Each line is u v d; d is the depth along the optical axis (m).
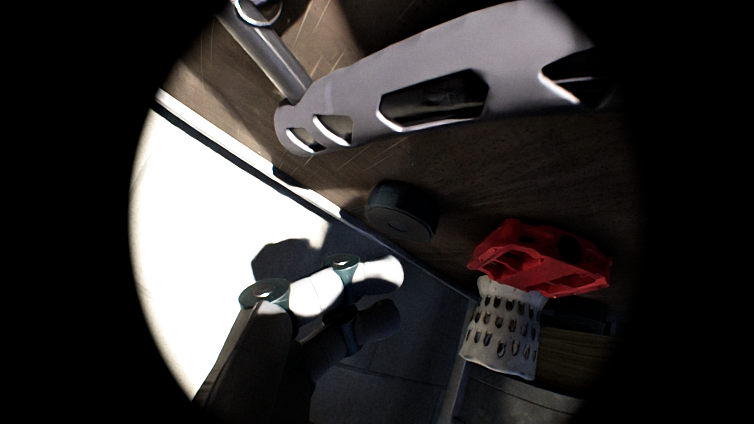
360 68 0.086
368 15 0.087
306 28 0.100
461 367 0.445
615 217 0.129
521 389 0.449
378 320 0.086
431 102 0.076
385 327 0.086
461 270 0.343
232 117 0.196
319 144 0.124
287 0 0.089
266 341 0.051
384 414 0.423
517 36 0.052
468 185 0.162
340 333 0.082
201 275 0.284
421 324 0.501
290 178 0.269
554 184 0.129
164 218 0.263
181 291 0.267
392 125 0.091
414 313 0.492
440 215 0.208
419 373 0.484
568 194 0.131
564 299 0.284
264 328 0.054
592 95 0.053
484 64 0.059
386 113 0.087
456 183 0.165
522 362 0.245
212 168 0.303
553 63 0.051
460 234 0.236
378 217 0.210
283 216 0.357
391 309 0.089
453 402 0.419
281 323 0.060
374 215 0.209
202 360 0.269
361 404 0.398
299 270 0.363
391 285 0.086
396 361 0.453
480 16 0.058
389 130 0.092
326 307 0.078
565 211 0.145
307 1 0.088
